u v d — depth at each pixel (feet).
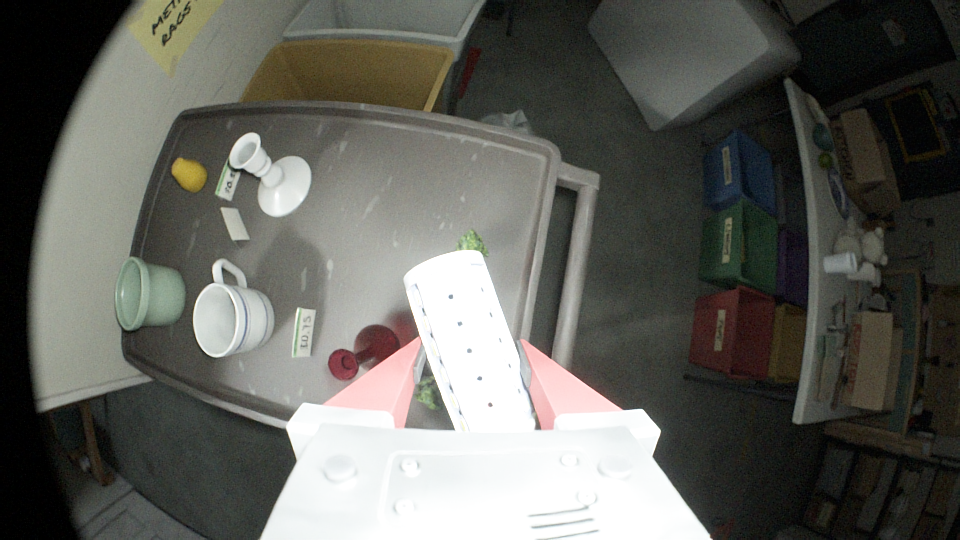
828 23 3.785
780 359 5.429
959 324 3.670
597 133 4.757
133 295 0.604
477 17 1.871
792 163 6.600
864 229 3.384
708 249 5.102
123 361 0.661
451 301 0.398
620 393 4.838
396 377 0.313
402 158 1.269
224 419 2.990
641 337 4.948
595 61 4.785
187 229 0.894
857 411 3.535
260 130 1.017
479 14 1.902
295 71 1.654
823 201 3.089
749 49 2.619
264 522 3.067
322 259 1.170
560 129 4.566
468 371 0.393
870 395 2.729
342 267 1.200
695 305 5.266
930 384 4.485
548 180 1.379
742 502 5.907
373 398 0.264
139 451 2.033
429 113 1.213
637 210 4.948
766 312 4.679
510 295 1.421
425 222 1.308
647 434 0.257
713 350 4.637
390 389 0.286
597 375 4.720
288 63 1.529
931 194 4.436
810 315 2.991
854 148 2.979
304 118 1.099
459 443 0.181
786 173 5.067
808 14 3.711
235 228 0.964
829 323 3.010
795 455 6.577
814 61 5.438
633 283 4.907
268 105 0.950
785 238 4.729
